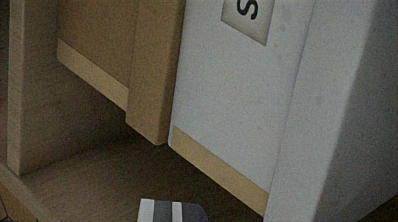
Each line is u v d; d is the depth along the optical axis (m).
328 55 0.330
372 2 0.305
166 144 0.607
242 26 0.370
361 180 0.391
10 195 0.754
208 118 0.413
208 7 0.385
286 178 0.375
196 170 0.583
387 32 0.326
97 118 0.571
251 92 0.381
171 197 0.549
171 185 0.562
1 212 0.786
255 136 0.389
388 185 0.427
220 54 0.389
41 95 0.516
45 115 0.529
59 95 0.529
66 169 0.558
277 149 0.380
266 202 0.398
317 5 0.326
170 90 0.427
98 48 0.465
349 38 0.319
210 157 0.422
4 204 0.773
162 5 0.401
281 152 0.372
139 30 0.422
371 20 0.309
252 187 0.403
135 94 0.442
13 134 0.527
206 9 0.386
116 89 0.463
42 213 0.525
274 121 0.375
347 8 0.314
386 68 0.344
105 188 0.546
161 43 0.411
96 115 0.568
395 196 0.594
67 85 0.530
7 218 0.780
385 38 0.327
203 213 0.159
